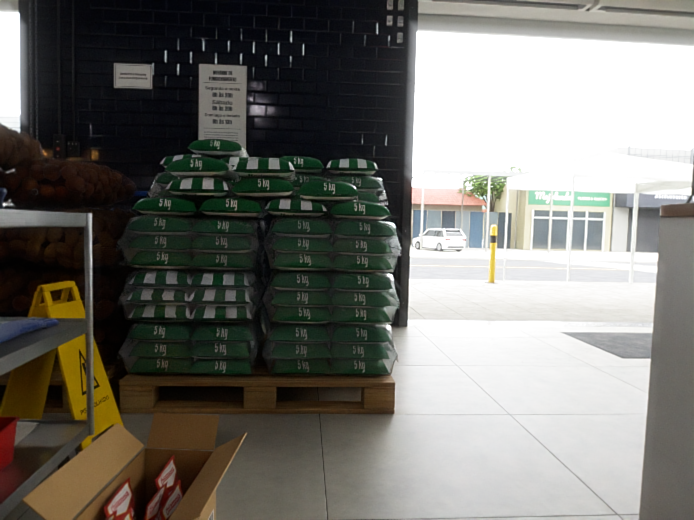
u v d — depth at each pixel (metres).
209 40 4.355
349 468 1.869
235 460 1.909
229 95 4.391
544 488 1.754
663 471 1.244
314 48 4.415
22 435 1.662
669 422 1.228
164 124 4.379
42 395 2.157
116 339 2.578
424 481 1.786
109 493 1.283
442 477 1.818
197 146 2.798
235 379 2.400
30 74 4.233
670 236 1.238
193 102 4.385
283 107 4.434
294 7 4.380
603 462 1.961
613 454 2.034
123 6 4.288
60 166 2.492
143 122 4.367
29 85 4.099
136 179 4.397
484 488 1.746
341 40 4.429
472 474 1.845
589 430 2.276
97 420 2.018
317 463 1.903
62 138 4.285
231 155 2.868
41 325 1.607
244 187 2.388
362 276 2.467
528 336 4.267
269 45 4.389
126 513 1.189
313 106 4.455
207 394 2.636
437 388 2.828
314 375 2.479
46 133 4.322
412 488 1.736
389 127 4.506
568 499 1.685
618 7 4.337
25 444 1.609
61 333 1.548
